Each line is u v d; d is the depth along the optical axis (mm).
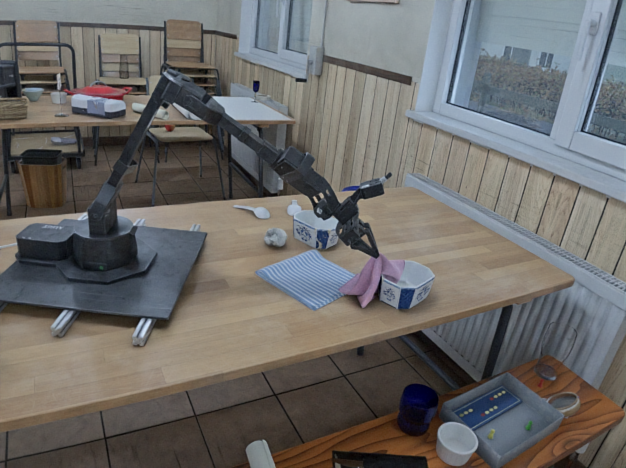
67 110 2397
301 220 1323
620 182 1345
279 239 1213
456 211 1637
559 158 1532
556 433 1101
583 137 1446
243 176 3132
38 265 960
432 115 1992
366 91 2353
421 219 1528
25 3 3578
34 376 714
